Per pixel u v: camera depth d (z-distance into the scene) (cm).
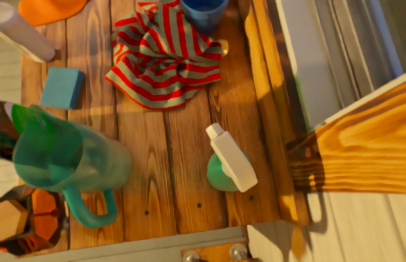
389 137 19.4
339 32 39.5
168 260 126.8
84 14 60.7
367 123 21.7
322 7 41.7
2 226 37.5
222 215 49.6
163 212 50.0
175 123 54.1
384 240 24.6
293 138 39.3
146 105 53.9
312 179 34.4
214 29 58.1
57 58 58.0
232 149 30.5
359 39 36.3
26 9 60.5
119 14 60.5
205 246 120.4
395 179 19.5
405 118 17.8
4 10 46.8
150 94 54.3
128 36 55.8
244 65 57.0
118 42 53.7
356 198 28.1
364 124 22.1
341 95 37.2
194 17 51.4
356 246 29.5
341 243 32.8
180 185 51.1
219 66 57.0
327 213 35.5
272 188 50.7
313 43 40.2
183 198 50.5
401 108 18.0
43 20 60.0
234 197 50.4
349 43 38.0
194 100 55.2
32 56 55.2
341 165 26.7
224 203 50.9
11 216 37.8
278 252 66.0
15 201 39.6
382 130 20.1
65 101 53.2
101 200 50.7
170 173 52.1
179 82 53.4
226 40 55.5
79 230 49.4
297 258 51.3
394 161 19.3
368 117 21.5
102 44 58.7
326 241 37.1
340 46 39.5
